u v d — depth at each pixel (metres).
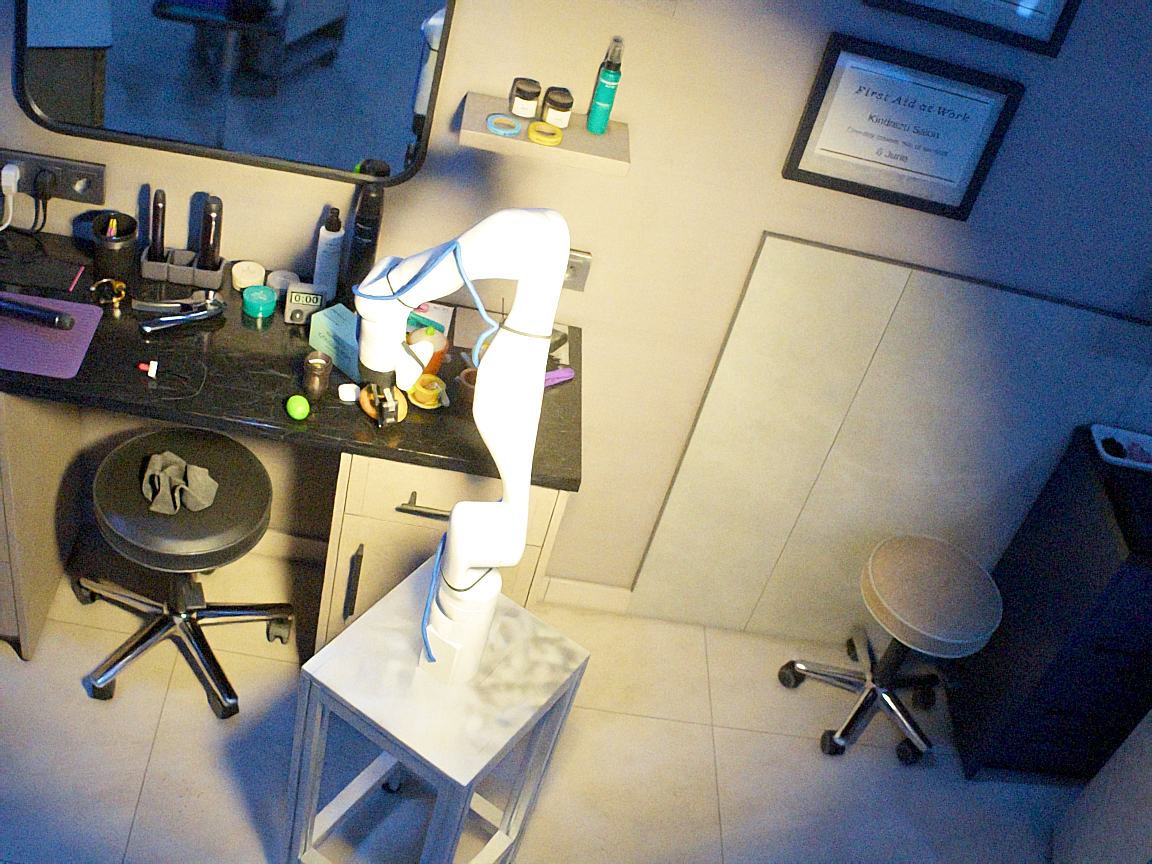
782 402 2.681
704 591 3.060
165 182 2.346
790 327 2.554
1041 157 2.301
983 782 2.963
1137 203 2.360
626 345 2.599
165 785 2.475
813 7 2.121
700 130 2.281
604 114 2.186
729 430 2.732
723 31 2.154
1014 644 2.837
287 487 2.858
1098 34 2.133
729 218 2.402
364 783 2.435
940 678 3.189
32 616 2.559
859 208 2.384
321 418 2.183
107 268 2.315
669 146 2.303
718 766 2.834
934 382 2.643
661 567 3.006
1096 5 2.097
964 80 2.178
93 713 2.554
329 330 2.263
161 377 2.166
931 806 2.876
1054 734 2.843
